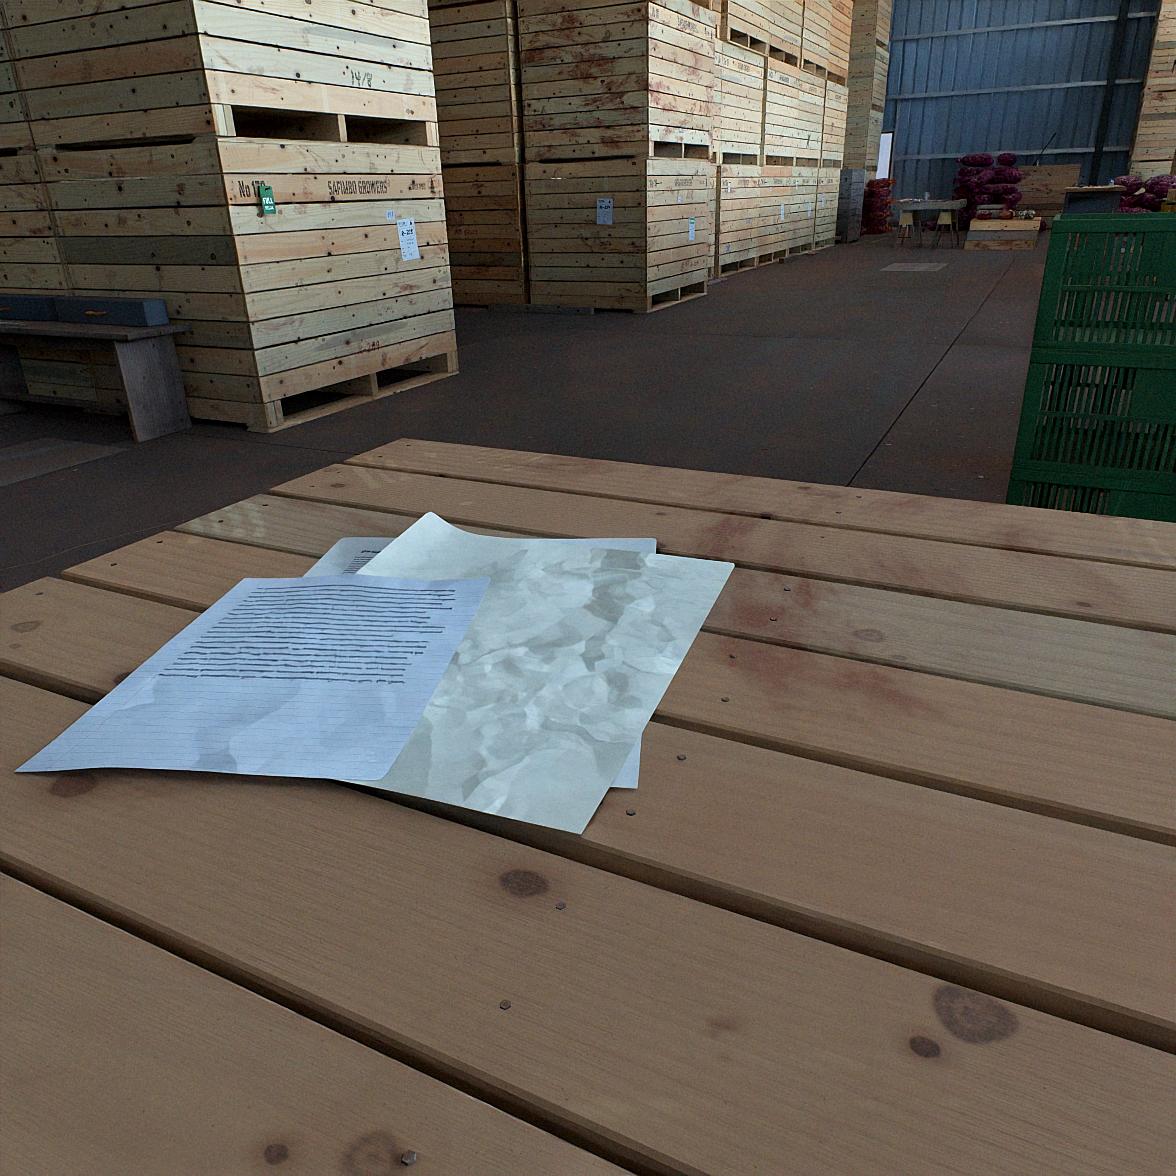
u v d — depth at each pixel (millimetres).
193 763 497
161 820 462
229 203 3834
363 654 621
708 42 8205
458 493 956
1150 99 17761
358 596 709
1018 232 13744
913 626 641
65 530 3044
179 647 640
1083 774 477
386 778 481
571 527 849
